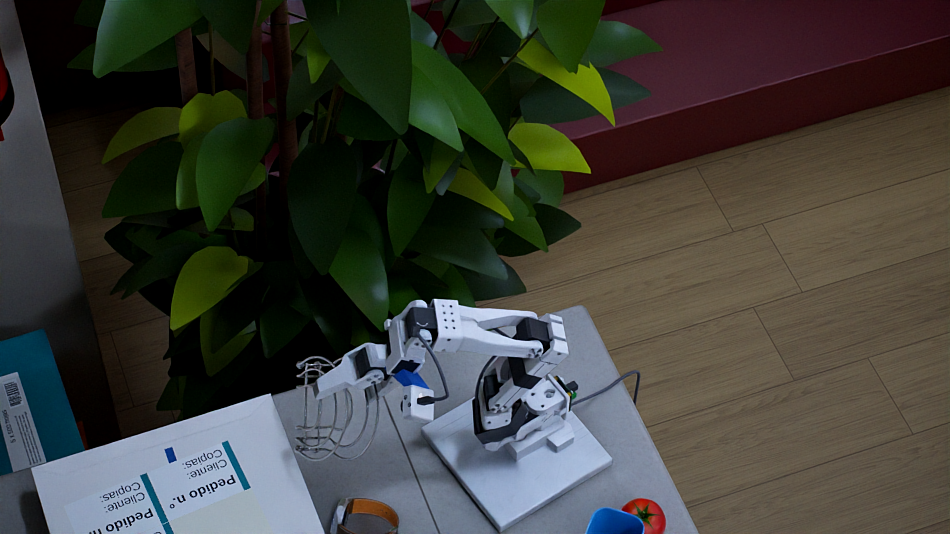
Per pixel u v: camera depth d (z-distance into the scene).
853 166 4.016
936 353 3.730
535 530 2.264
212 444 2.262
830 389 3.674
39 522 2.257
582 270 3.836
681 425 3.618
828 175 4.000
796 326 3.763
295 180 2.560
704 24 4.010
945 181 3.996
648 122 3.858
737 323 3.765
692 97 3.884
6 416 2.899
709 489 3.535
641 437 2.345
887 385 3.683
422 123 2.414
